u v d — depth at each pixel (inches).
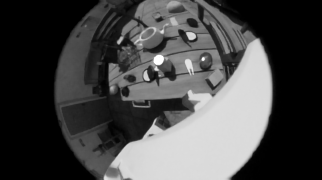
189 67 9.49
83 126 23.11
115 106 58.26
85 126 26.10
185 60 9.60
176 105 32.85
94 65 47.36
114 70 18.01
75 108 18.68
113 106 60.98
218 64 7.56
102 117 55.81
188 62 9.44
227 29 2.64
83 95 33.30
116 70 17.40
